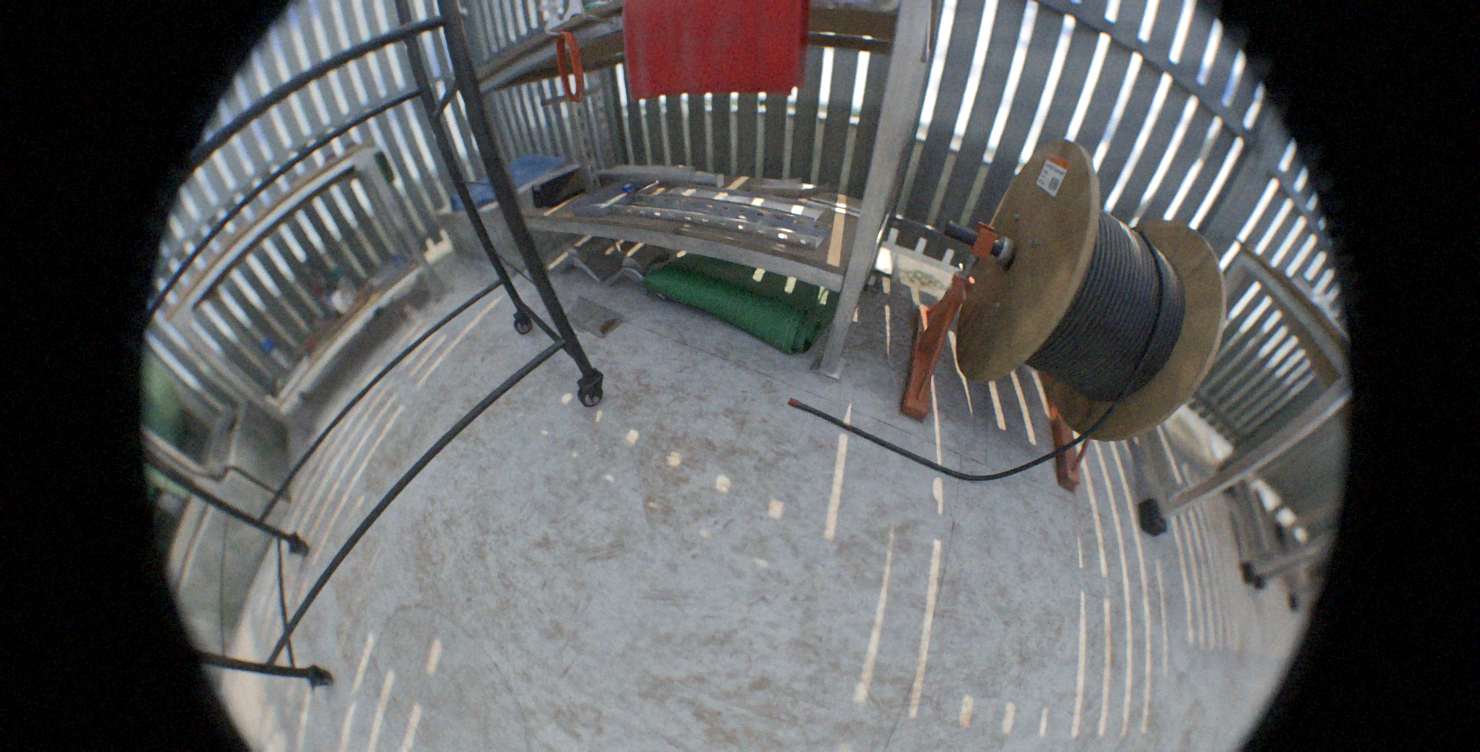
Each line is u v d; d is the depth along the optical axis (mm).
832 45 515
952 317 687
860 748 322
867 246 512
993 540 532
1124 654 293
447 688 310
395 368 825
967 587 480
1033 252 415
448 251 1480
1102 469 607
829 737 340
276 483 386
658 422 709
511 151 1426
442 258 1420
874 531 564
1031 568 482
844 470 643
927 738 315
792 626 464
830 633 454
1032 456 649
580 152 745
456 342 894
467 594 440
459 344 886
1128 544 459
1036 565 484
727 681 406
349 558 403
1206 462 553
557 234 1255
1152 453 510
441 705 283
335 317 721
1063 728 247
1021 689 332
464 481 590
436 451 414
